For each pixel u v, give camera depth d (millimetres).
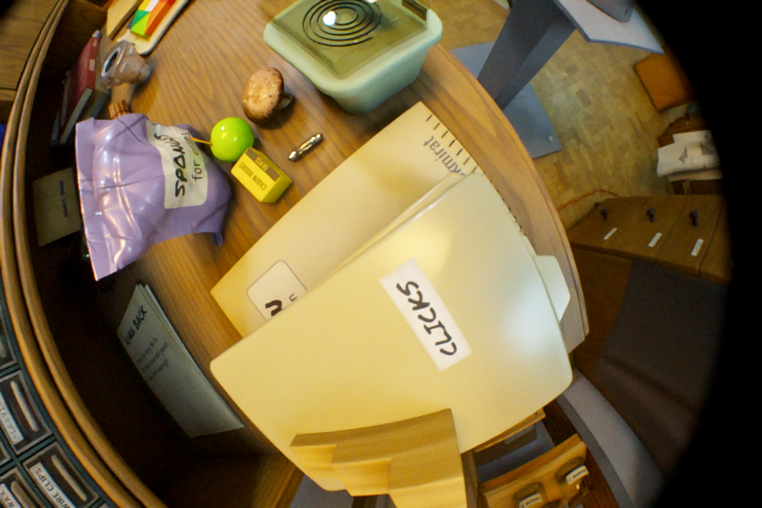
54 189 271
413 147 154
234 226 216
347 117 175
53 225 263
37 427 72
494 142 148
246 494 191
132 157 120
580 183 586
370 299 105
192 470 277
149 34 198
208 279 234
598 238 404
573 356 681
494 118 144
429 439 88
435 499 65
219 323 240
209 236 226
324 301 110
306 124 184
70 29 179
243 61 187
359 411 115
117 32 236
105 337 313
